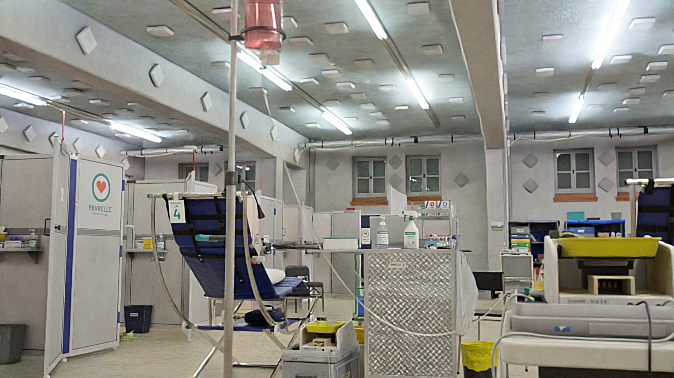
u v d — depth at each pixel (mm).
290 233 11595
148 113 15371
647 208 3428
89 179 5793
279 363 4583
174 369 5085
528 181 17286
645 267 1642
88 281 5744
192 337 7001
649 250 1397
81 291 5653
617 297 1390
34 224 5624
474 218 17630
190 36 9886
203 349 6136
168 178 20136
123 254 7722
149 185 7720
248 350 6079
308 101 13567
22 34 7801
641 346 1198
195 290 7676
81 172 5694
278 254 10464
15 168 5730
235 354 5839
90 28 9070
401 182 18240
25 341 5536
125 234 7741
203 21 8917
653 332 1265
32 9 7974
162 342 6608
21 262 5622
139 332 7332
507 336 1338
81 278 5657
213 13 8737
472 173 17757
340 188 18681
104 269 5960
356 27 9478
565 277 1688
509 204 17137
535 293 1866
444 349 3892
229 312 1822
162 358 5611
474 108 14776
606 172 16876
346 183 18649
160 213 7647
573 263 1686
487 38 7577
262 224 9770
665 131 15417
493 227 14606
